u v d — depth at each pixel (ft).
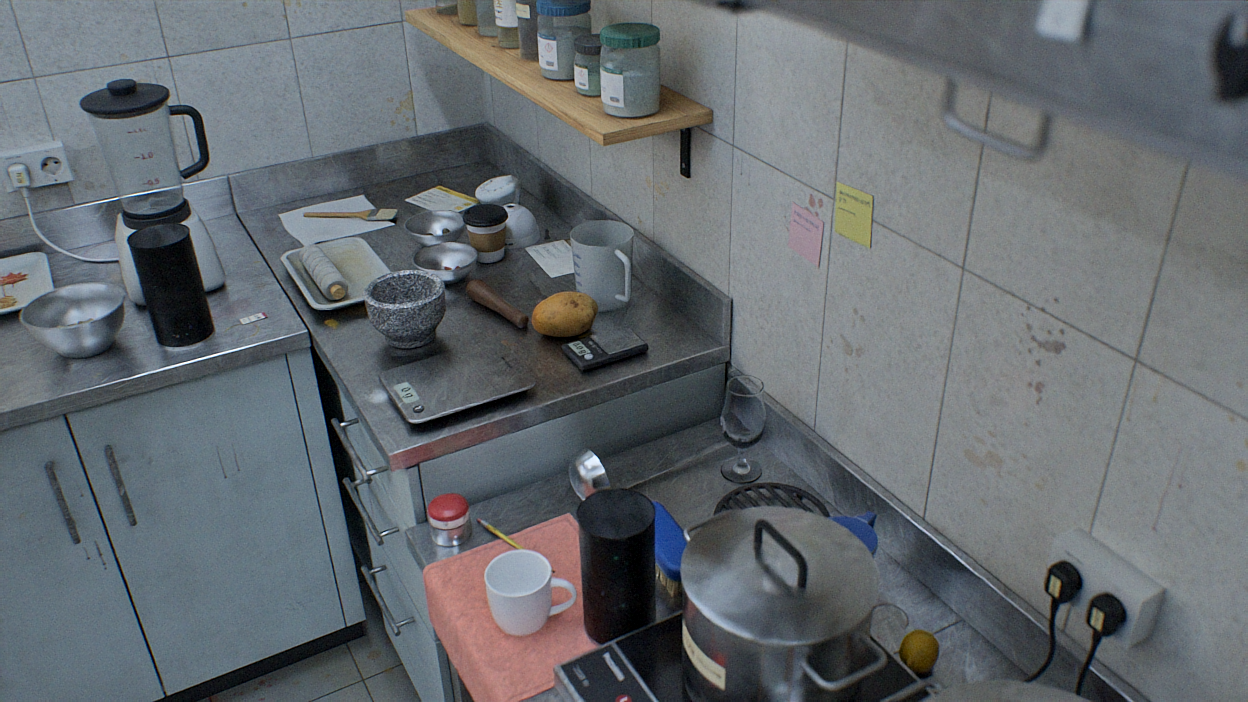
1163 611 3.901
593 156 7.040
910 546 5.038
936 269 4.456
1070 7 1.596
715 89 5.547
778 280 5.520
